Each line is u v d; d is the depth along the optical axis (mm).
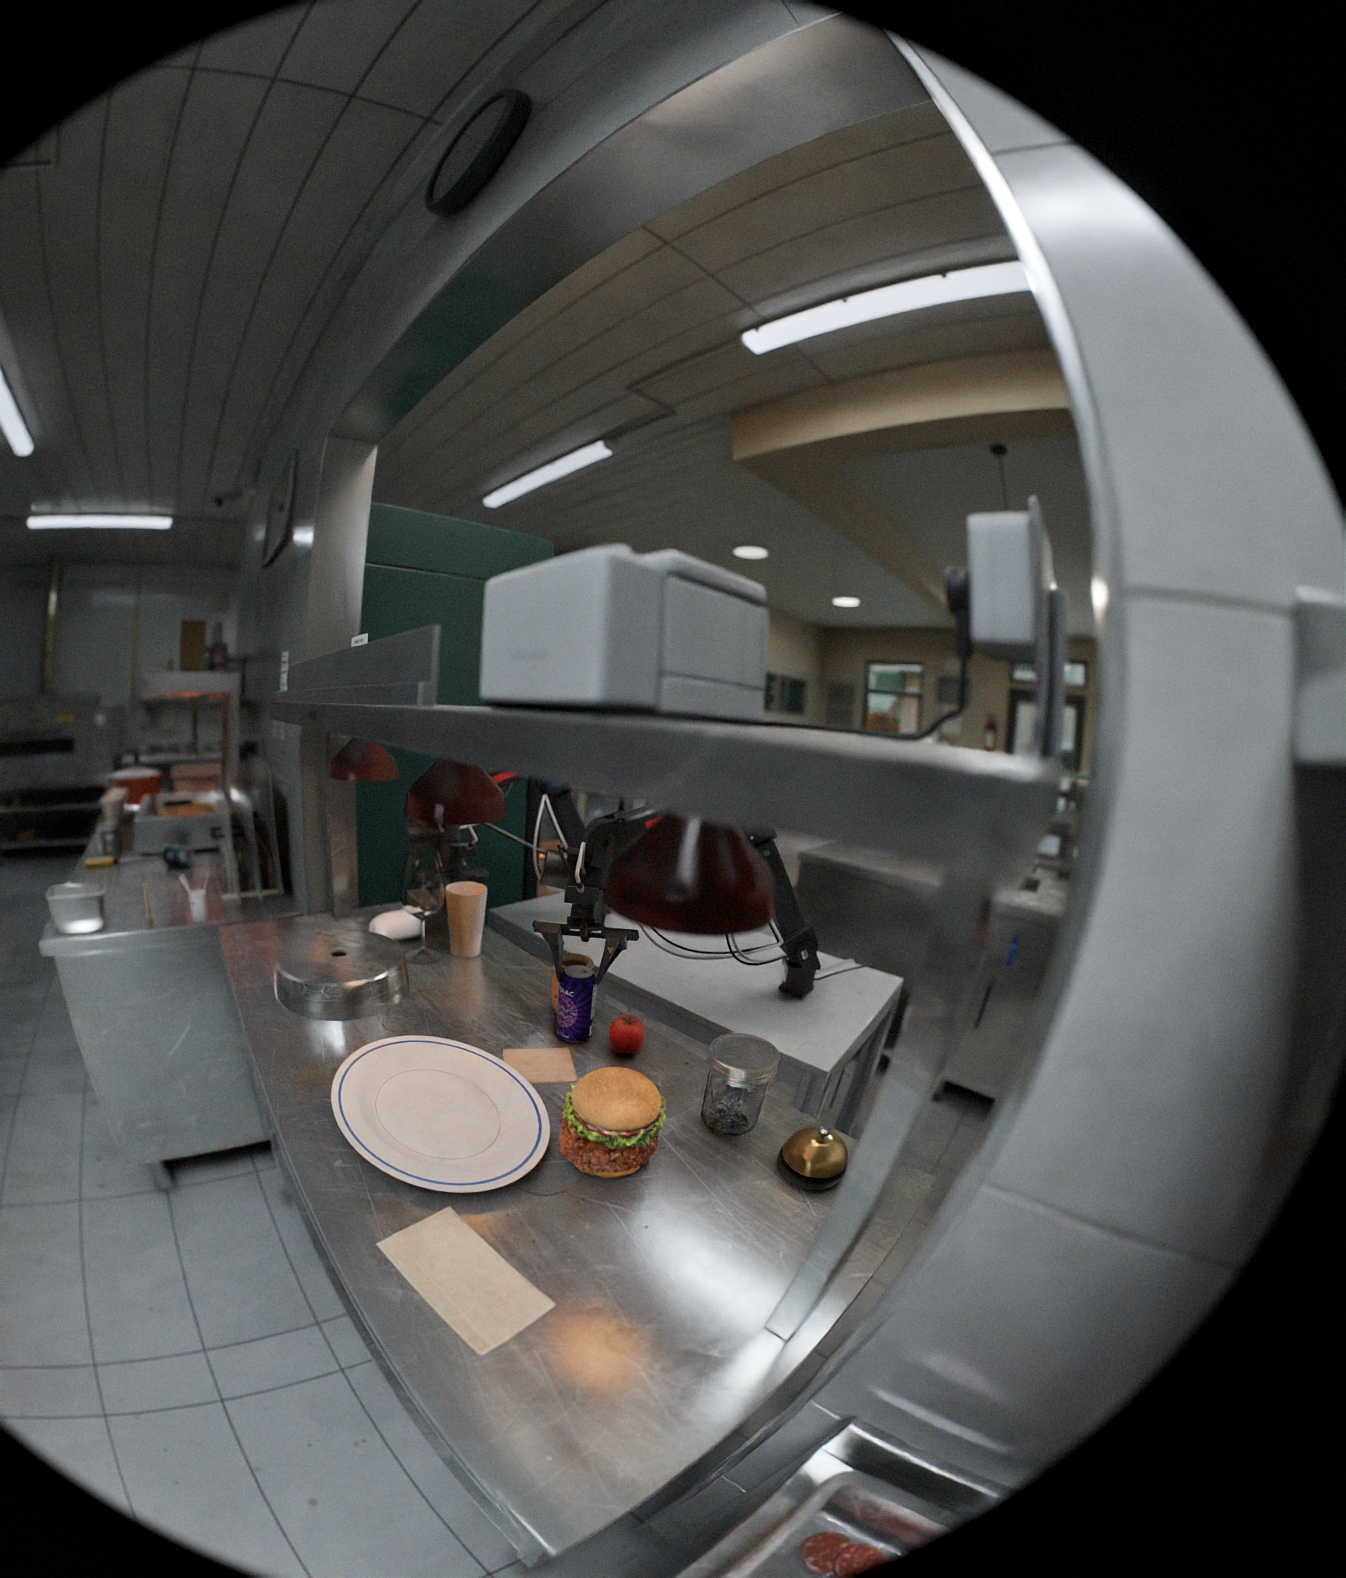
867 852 179
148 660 4778
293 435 1546
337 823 1236
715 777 232
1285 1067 69
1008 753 5444
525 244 514
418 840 1182
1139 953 146
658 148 320
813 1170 506
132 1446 340
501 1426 241
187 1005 1166
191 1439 429
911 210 692
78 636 4250
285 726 1440
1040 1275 146
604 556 312
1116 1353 82
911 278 959
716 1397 262
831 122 222
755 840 883
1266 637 89
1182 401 91
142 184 558
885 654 6683
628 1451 217
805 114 222
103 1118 1336
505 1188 527
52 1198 922
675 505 3453
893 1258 1030
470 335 746
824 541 3727
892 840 171
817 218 849
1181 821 132
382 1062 723
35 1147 1074
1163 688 136
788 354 1578
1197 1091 108
